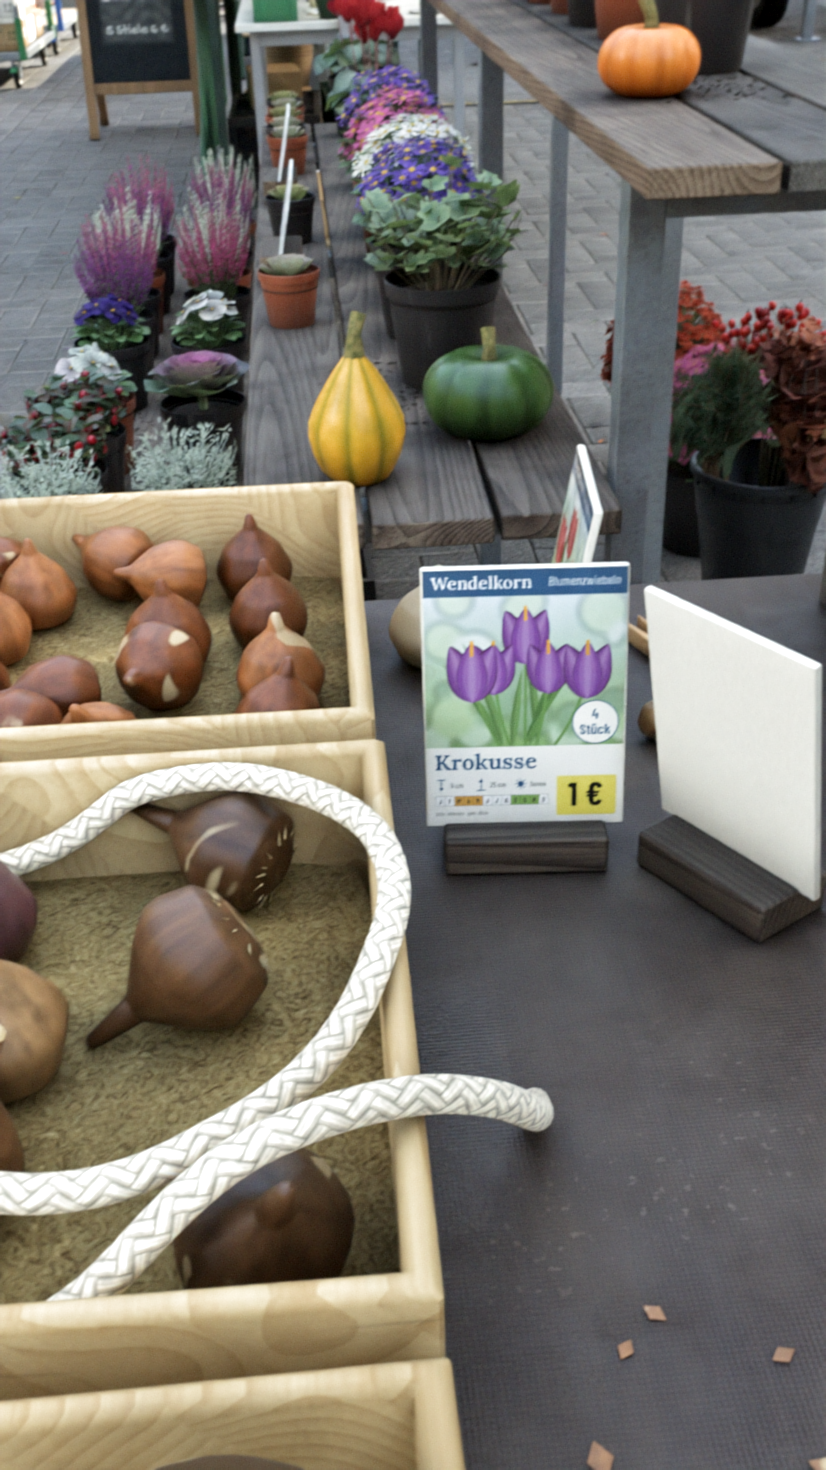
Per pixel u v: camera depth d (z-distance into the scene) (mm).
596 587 580
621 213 1092
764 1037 528
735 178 985
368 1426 323
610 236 4967
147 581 735
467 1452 394
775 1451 392
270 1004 496
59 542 783
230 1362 346
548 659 591
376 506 1128
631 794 666
